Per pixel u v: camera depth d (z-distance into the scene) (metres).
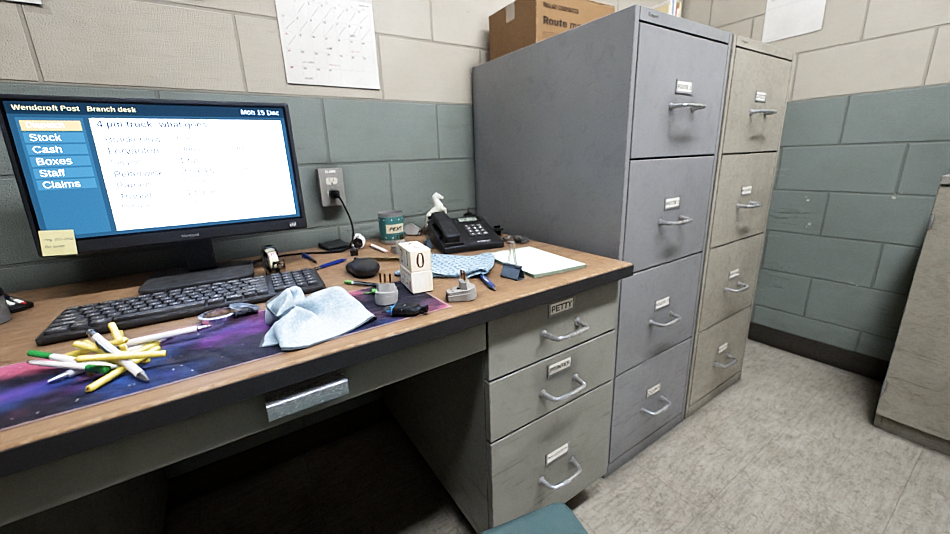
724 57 1.102
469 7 1.368
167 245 1.025
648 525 1.047
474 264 0.924
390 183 1.335
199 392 0.466
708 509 1.087
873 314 1.623
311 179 1.190
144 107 0.796
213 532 1.073
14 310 0.746
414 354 0.658
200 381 0.483
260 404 0.533
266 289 0.768
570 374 0.916
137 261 0.997
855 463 1.224
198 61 0.985
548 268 0.880
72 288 0.890
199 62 0.987
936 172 1.415
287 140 0.936
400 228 1.240
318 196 1.212
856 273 1.646
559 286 0.794
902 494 1.111
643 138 0.968
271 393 0.538
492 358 0.763
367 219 1.315
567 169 1.107
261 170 0.916
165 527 1.093
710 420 1.442
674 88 0.998
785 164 1.786
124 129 0.785
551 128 1.132
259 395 0.529
